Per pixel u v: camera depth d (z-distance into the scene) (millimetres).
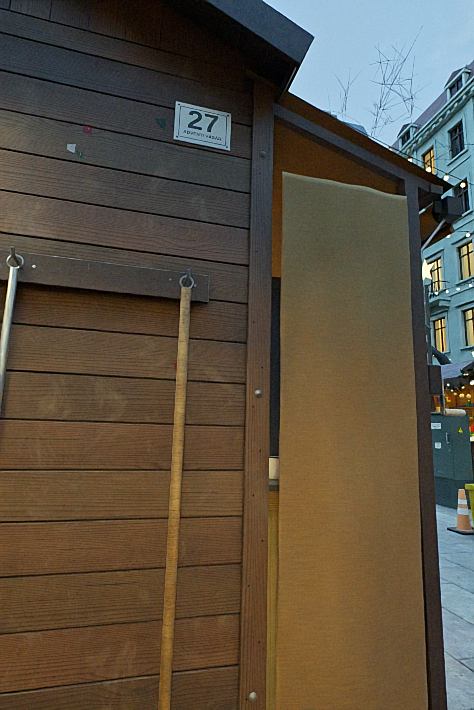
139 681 1091
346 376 1361
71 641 1067
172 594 1056
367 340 1397
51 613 1065
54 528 1100
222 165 1419
